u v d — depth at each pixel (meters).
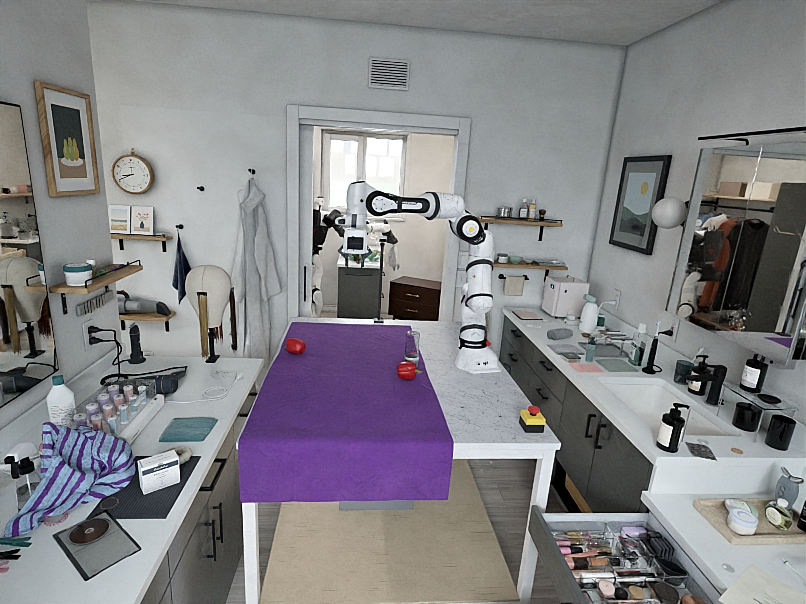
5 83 1.424
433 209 1.933
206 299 2.037
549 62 2.841
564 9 2.321
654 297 2.495
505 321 3.236
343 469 1.525
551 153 2.989
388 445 1.526
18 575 1.030
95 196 1.928
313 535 2.020
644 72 2.661
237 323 3.131
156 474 1.306
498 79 2.844
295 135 2.828
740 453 1.588
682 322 2.273
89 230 1.894
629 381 2.183
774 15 1.822
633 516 1.576
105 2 2.579
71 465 1.280
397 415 1.704
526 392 2.790
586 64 2.860
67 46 1.712
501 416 1.747
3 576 1.025
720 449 1.612
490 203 3.045
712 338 2.078
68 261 1.765
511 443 1.574
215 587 1.676
